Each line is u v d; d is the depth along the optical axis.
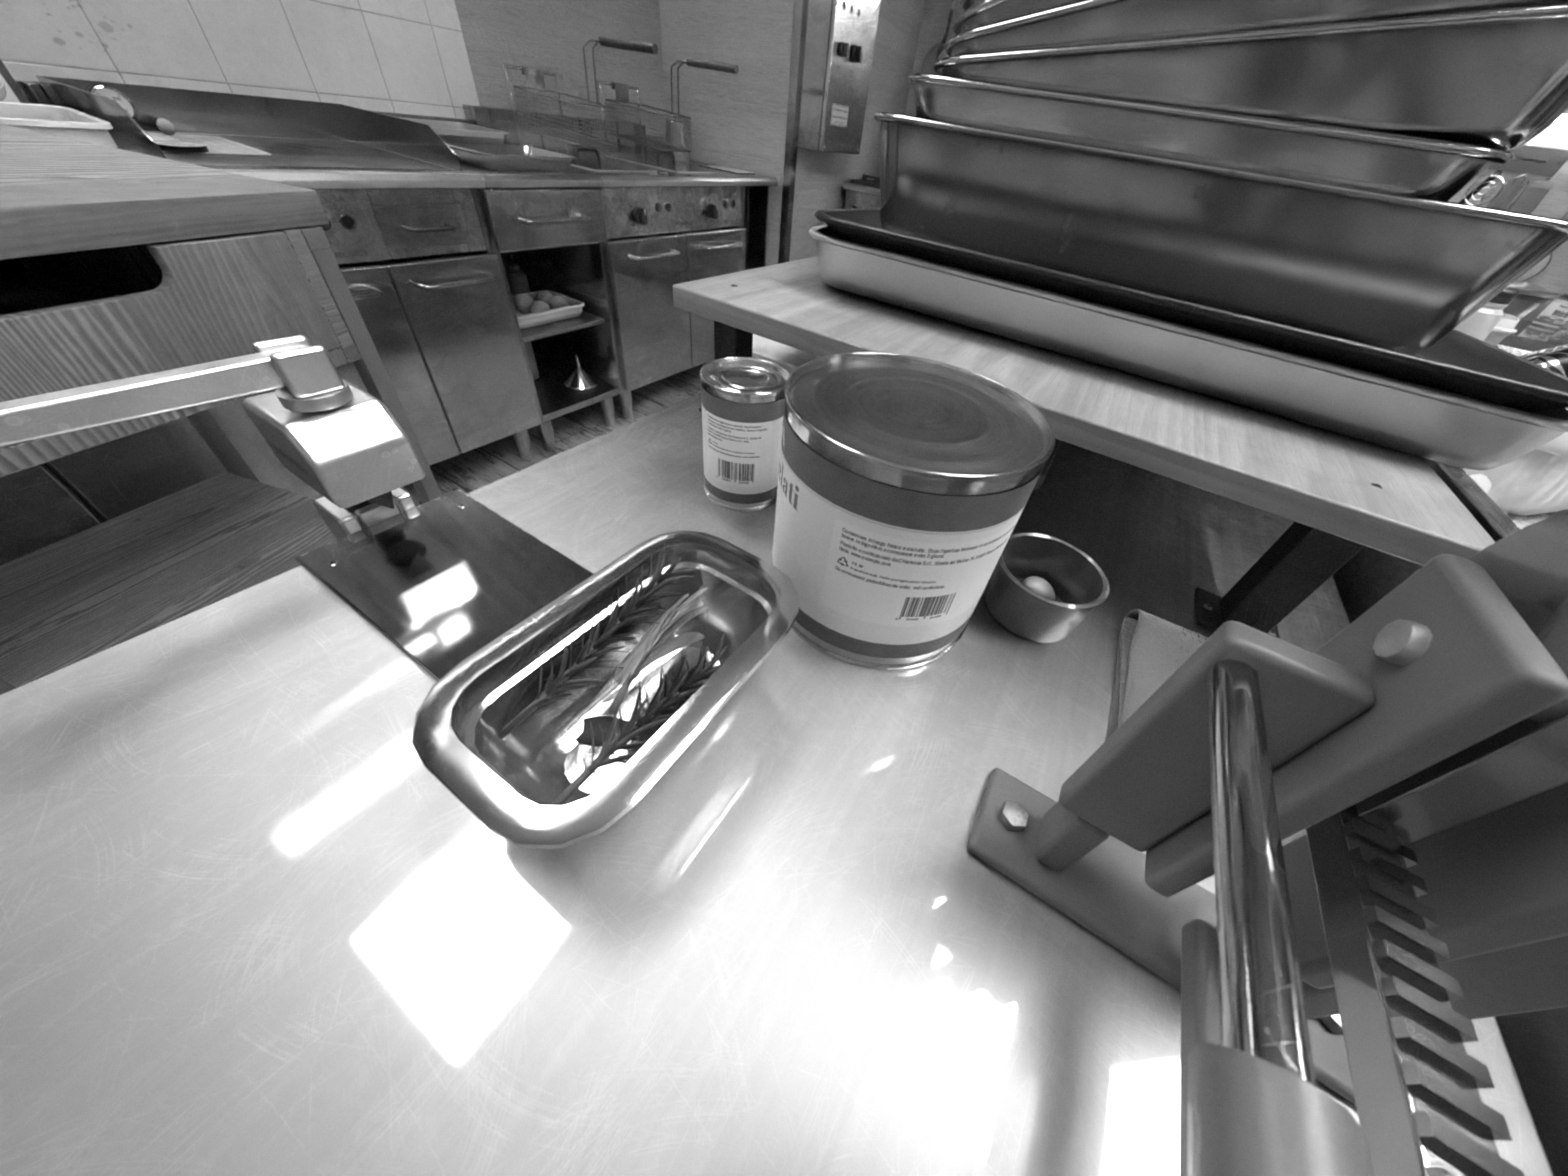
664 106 2.411
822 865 0.236
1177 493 0.562
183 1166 0.153
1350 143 0.350
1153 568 0.449
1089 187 0.433
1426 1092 0.106
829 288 0.527
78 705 0.249
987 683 0.329
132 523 0.824
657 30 2.234
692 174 1.968
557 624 0.246
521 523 0.391
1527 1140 0.195
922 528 0.249
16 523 0.954
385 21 1.533
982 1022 0.201
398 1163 0.158
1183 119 0.382
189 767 0.235
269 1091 0.166
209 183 0.541
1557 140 1.875
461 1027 0.182
